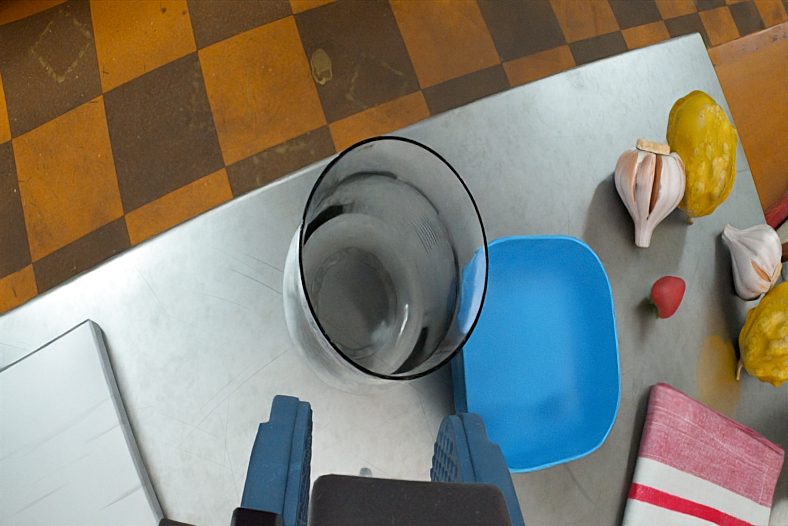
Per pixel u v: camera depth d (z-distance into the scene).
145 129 1.311
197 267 0.274
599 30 1.831
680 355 0.357
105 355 0.244
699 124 0.330
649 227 0.343
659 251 0.366
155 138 1.316
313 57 1.485
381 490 0.077
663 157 0.322
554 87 0.362
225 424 0.265
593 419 0.294
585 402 0.305
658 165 0.321
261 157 1.393
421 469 0.290
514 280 0.315
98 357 0.233
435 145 0.327
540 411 0.309
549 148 0.351
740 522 0.340
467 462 0.132
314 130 1.449
